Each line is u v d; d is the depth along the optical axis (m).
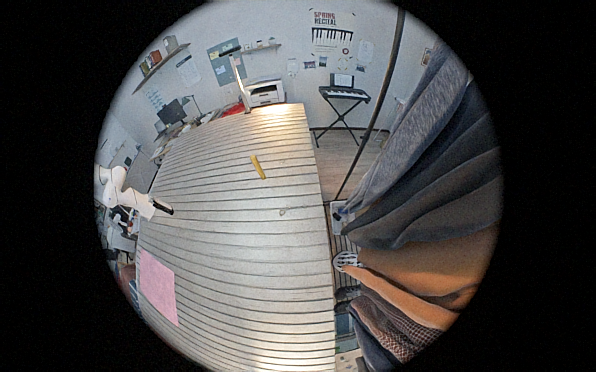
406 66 0.790
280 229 0.403
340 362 0.245
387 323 0.127
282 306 0.274
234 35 0.563
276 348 0.179
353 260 0.815
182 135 0.837
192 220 0.435
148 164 1.604
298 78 1.208
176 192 0.503
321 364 0.127
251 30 0.563
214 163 0.588
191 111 1.263
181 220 0.423
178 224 0.412
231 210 0.450
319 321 0.240
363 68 1.018
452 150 0.077
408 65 0.762
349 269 0.321
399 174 0.168
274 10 0.379
